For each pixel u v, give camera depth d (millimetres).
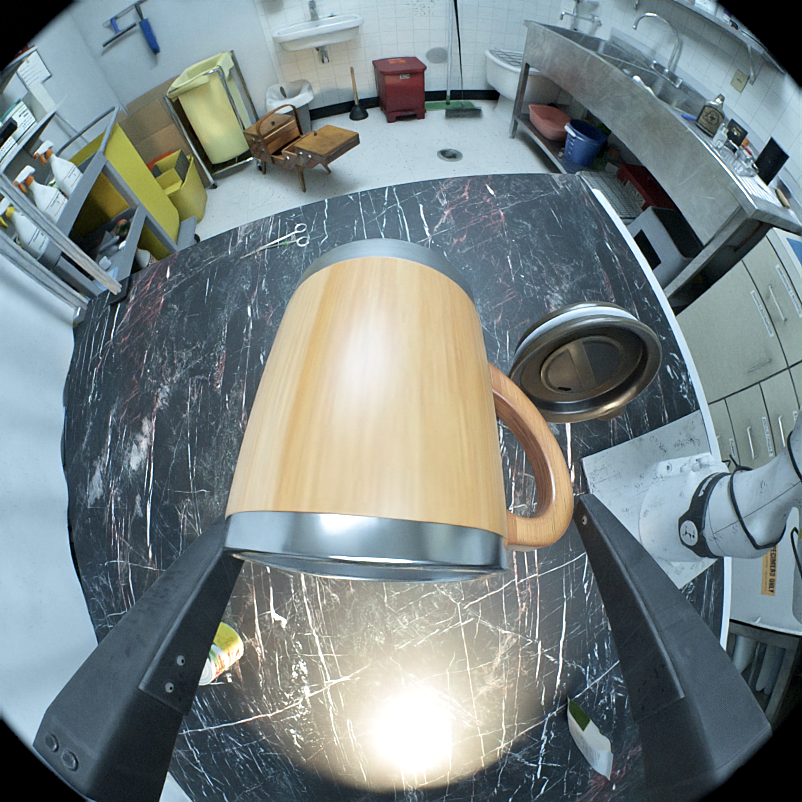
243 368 519
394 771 316
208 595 63
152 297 579
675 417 457
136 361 540
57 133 605
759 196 439
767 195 446
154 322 560
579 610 390
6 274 333
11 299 353
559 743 308
